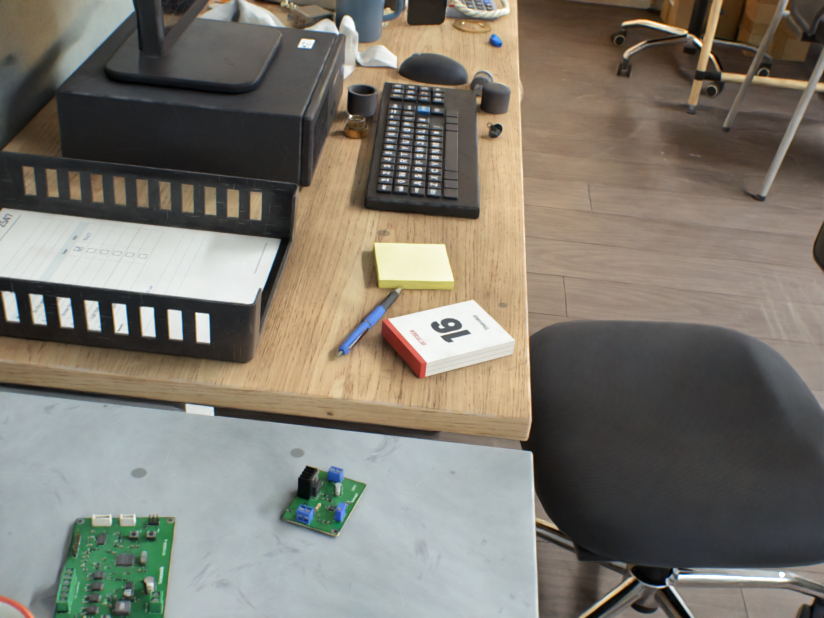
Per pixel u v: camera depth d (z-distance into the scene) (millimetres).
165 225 1124
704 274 2668
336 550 759
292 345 967
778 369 1535
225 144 1201
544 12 4427
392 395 917
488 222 1204
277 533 768
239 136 1194
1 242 1064
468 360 960
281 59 1323
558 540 1668
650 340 1570
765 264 2741
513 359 980
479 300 1061
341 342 978
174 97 1191
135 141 1207
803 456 1372
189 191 1202
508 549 775
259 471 821
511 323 1031
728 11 4275
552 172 3099
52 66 1416
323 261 1098
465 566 757
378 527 782
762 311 2541
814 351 2412
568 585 1746
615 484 1293
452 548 771
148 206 1164
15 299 981
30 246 1062
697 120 3551
